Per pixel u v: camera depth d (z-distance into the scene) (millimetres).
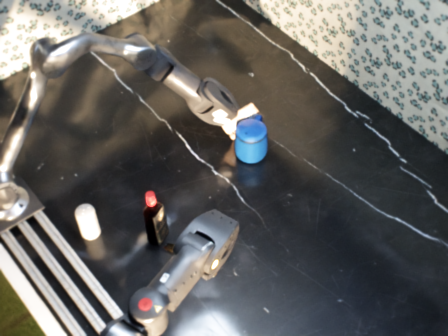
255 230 1705
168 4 2259
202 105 1734
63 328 1551
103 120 1944
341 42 1961
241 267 1640
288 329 1540
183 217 1733
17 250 1662
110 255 1668
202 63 2082
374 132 1897
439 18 1617
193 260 1251
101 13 2149
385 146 1865
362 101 1971
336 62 2030
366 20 1827
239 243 1682
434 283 1604
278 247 1673
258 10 2220
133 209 1751
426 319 1548
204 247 1265
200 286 1611
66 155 1867
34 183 1809
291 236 1692
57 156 1865
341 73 2038
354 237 1687
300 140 1884
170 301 1212
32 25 2008
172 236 1699
